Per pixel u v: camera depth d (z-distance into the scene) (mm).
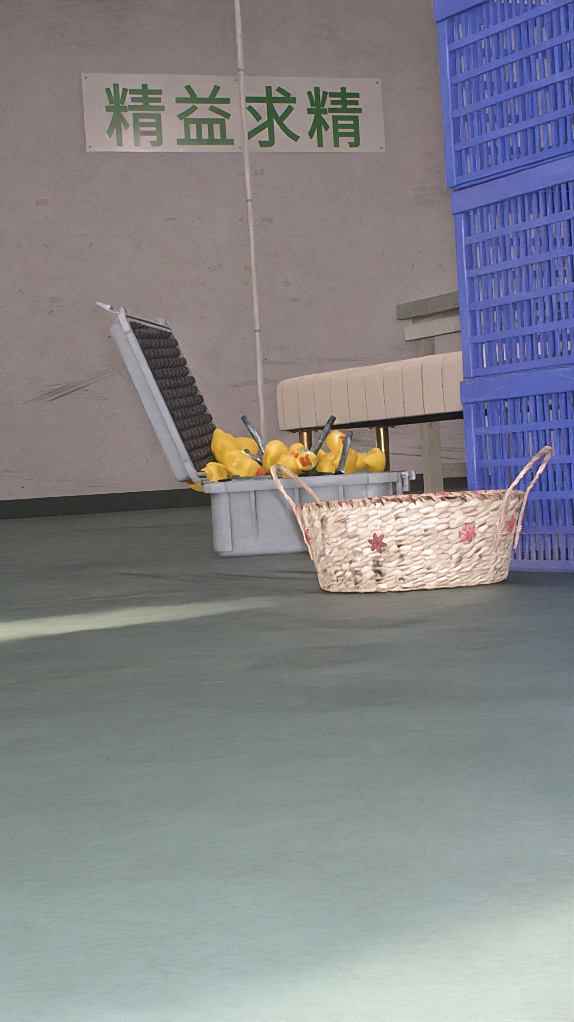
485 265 3341
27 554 5607
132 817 1074
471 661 1804
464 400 3312
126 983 718
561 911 788
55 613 2874
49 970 744
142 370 4544
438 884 854
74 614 2824
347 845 955
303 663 1884
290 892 856
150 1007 683
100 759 1310
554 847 919
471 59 3226
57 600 3205
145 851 972
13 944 790
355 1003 671
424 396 5428
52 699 1702
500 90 3342
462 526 2856
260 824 1028
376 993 683
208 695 1657
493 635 2059
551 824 977
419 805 1055
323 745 1310
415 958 728
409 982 694
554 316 3083
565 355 3055
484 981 689
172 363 4849
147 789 1169
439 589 2875
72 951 772
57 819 1083
